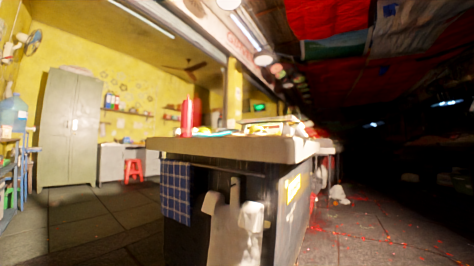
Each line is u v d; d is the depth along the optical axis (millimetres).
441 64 2373
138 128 3378
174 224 764
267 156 388
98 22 2145
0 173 789
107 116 2866
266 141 394
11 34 1289
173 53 3154
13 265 656
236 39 2356
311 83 4143
